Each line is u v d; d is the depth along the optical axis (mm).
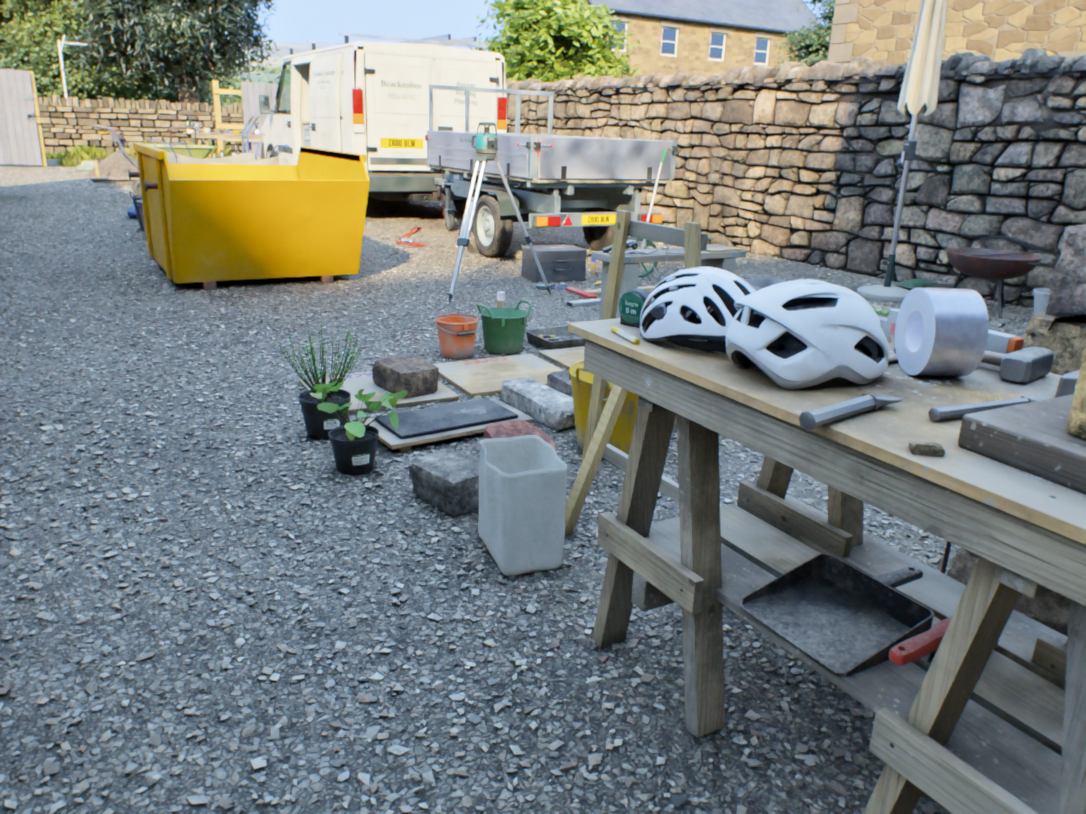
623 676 1807
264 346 4317
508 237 7315
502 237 7284
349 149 9479
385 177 9569
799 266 7718
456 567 2233
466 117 8314
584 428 2999
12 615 1946
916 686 1339
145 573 2132
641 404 1566
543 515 2172
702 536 1571
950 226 6621
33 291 5411
